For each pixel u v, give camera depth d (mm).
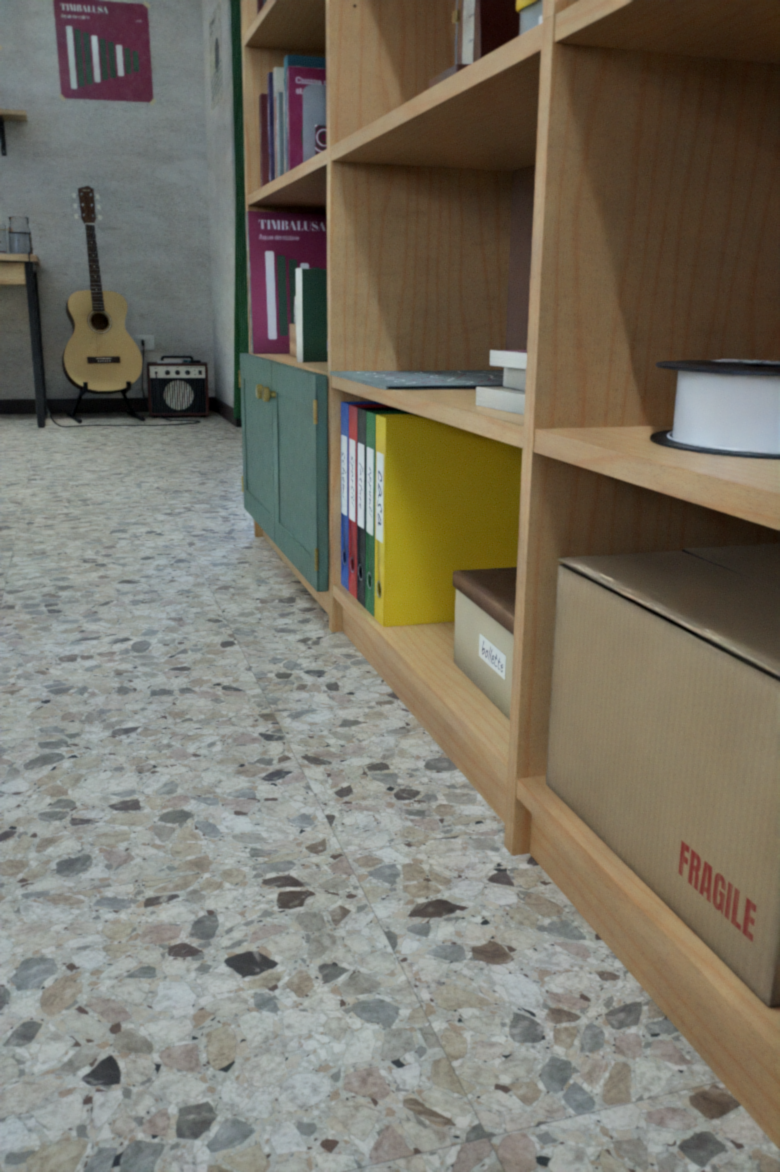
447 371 1689
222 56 4535
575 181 905
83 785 1221
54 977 873
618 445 846
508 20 1328
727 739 732
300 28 2090
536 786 1035
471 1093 750
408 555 1522
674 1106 740
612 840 908
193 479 3358
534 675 1025
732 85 925
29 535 2524
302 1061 780
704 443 825
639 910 828
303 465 1840
